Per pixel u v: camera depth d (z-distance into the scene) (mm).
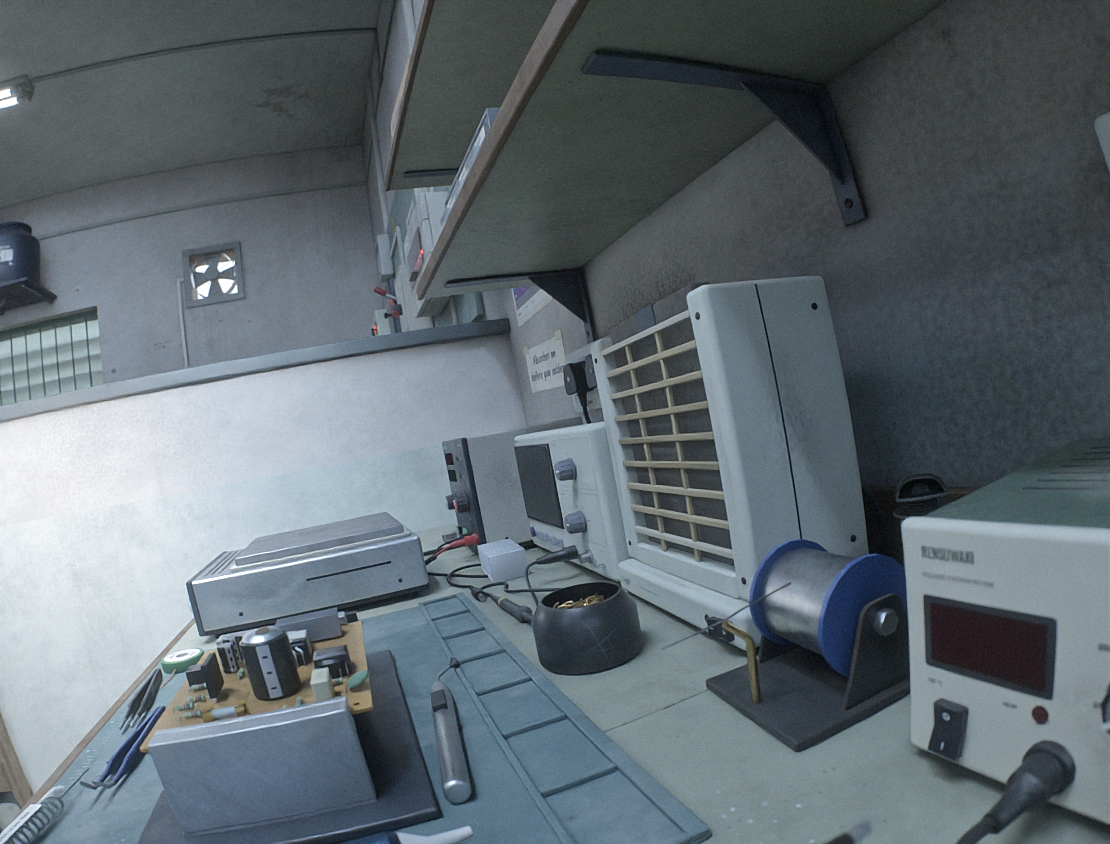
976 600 153
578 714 282
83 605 919
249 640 252
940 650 167
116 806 217
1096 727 109
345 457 1118
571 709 289
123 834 194
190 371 1010
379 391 1148
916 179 337
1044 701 127
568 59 323
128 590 955
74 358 2896
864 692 224
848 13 288
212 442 1034
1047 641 127
